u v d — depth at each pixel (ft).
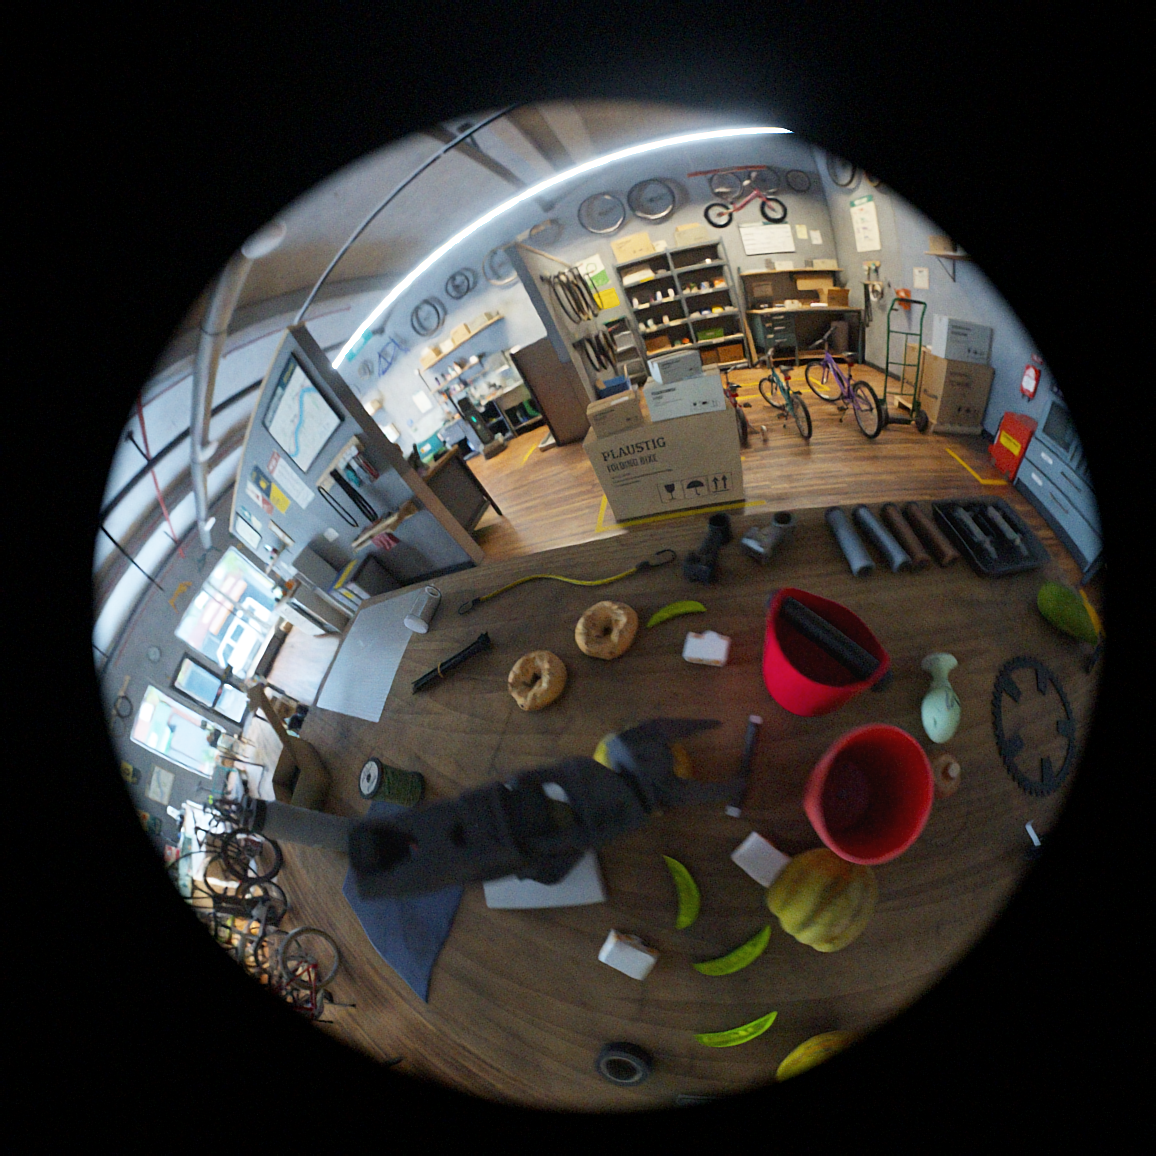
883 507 1.077
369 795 0.972
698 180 4.150
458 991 0.520
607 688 1.244
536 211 6.145
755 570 1.296
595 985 0.508
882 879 0.418
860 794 0.608
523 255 5.011
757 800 0.771
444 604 2.172
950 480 3.529
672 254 7.677
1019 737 0.337
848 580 1.059
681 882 0.690
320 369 3.237
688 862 0.729
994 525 0.688
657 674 1.196
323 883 0.973
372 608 2.857
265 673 15.105
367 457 5.107
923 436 4.492
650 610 1.400
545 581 1.829
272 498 6.160
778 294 8.078
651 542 1.675
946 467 3.722
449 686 1.615
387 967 0.589
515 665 1.402
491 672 1.552
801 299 7.831
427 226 5.149
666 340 10.807
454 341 11.728
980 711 0.498
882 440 5.015
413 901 0.846
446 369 13.625
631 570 1.555
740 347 10.276
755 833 0.677
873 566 0.960
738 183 3.754
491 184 4.064
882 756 0.554
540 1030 0.384
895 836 0.371
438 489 7.033
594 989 0.497
